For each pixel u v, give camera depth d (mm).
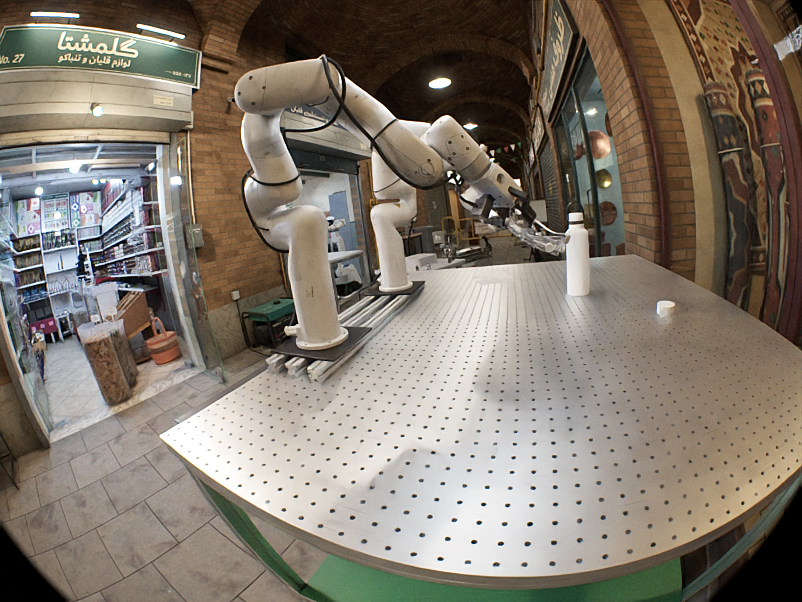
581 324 595
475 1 3530
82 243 3890
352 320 820
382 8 3923
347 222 5694
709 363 272
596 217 2405
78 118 1163
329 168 4562
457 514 216
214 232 2716
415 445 340
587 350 478
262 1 2685
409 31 4511
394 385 506
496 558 150
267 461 317
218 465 296
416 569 159
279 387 529
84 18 967
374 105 531
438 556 167
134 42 1535
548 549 141
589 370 413
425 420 392
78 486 593
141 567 349
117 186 3406
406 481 277
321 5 3500
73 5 766
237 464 304
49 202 3043
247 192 616
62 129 1144
